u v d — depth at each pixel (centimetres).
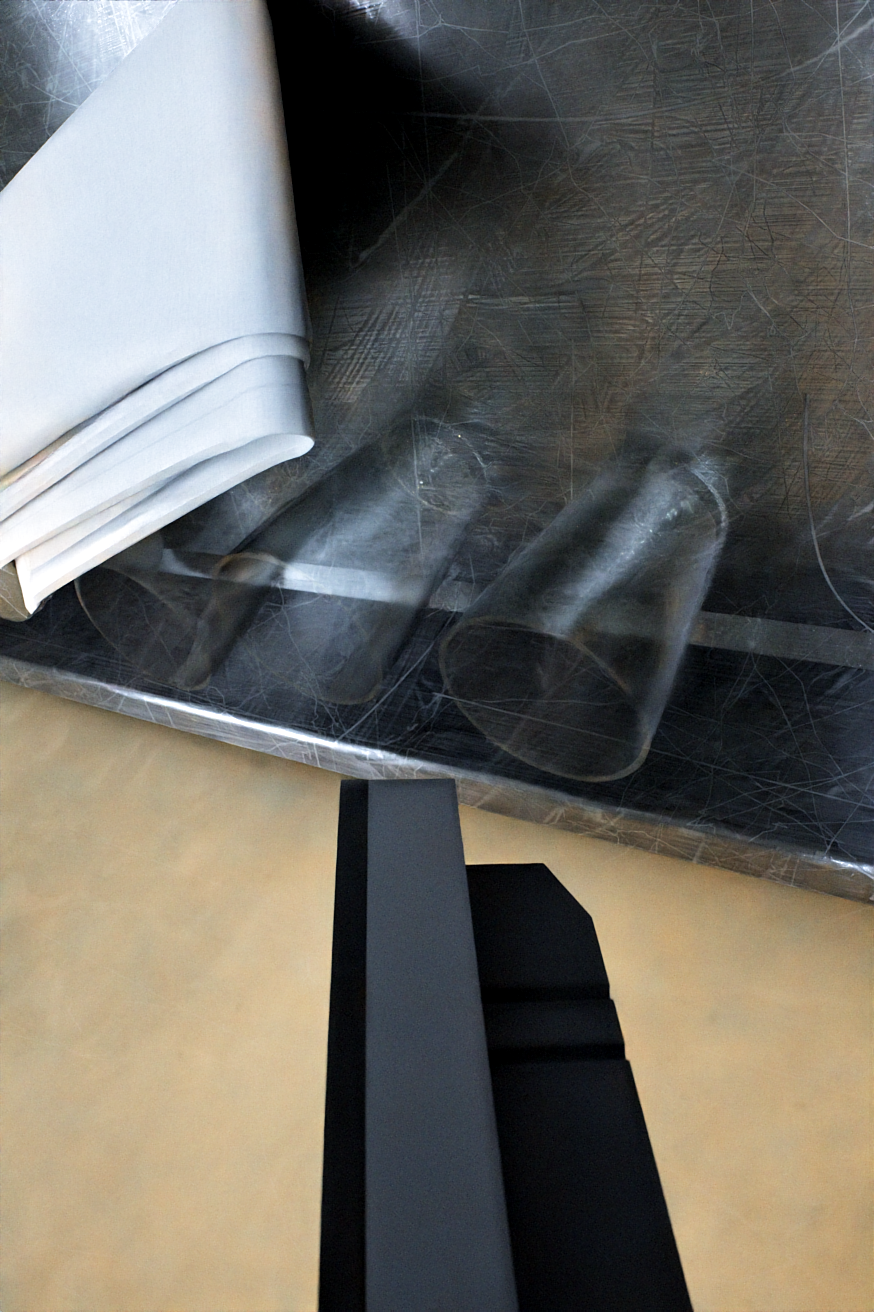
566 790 32.4
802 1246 23.2
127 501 32.7
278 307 24.2
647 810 30.9
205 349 25.5
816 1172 24.4
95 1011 35.5
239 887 37.8
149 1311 26.8
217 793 41.9
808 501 29.7
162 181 26.2
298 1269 26.6
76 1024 35.3
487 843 35.7
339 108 27.8
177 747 44.8
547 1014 5.0
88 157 28.4
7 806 45.7
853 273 24.1
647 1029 28.9
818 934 29.2
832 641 32.6
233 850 39.2
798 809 29.1
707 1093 26.9
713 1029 28.2
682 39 22.0
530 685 36.3
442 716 36.6
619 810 31.3
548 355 30.7
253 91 24.6
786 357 26.7
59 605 51.3
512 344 31.1
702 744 32.0
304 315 24.8
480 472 35.7
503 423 33.6
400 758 35.9
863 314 24.7
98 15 29.1
